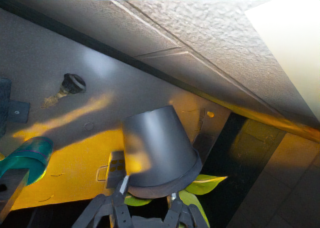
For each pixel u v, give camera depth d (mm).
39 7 139
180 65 154
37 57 293
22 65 287
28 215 972
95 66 352
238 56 76
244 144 1047
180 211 136
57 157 394
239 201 988
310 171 728
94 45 274
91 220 113
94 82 365
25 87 302
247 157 1008
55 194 435
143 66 309
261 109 259
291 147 814
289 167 802
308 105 113
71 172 432
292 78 74
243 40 59
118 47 192
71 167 426
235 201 1011
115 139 463
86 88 361
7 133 318
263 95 143
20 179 243
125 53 222
